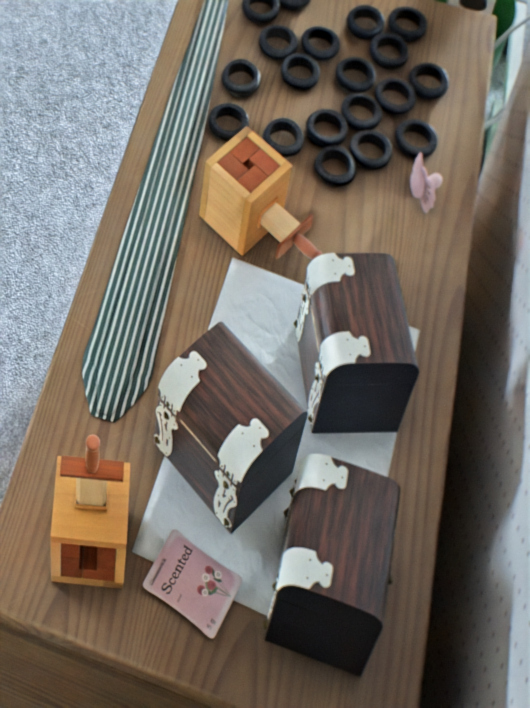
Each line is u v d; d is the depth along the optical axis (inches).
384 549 40.60
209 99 59.43
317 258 48.04
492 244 62.10
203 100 59.40
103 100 89.86
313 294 47.71
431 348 50.70
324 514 41.27
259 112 58.97
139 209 55.31
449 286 52.59
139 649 43.24
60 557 43.66
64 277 80.15
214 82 60.24
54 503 43.02
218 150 57.51
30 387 75.11
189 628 43.67
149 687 43.56
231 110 58.50
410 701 42.02
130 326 51.33
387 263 47.68
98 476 41.36
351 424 47.87
